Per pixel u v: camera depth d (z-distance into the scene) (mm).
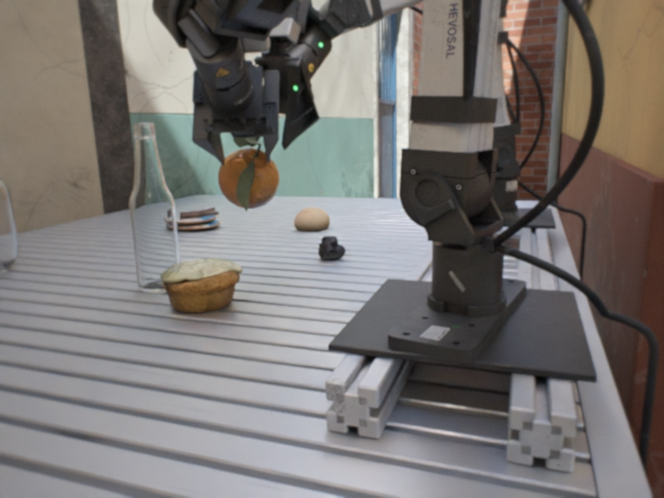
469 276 443
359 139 3673
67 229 1242
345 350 421
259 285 753
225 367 495
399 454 356
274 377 472
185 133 1861
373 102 3938
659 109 876
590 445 366
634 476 333
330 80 3111
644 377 854
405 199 458
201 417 409
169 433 389
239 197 732
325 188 3128
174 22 573
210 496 320
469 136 421
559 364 378
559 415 326
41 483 337
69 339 573
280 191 2578
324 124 3061
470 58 389
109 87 1523
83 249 1022
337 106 3241
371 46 3817
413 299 529
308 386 457
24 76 1271
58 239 1126
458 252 442
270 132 674
